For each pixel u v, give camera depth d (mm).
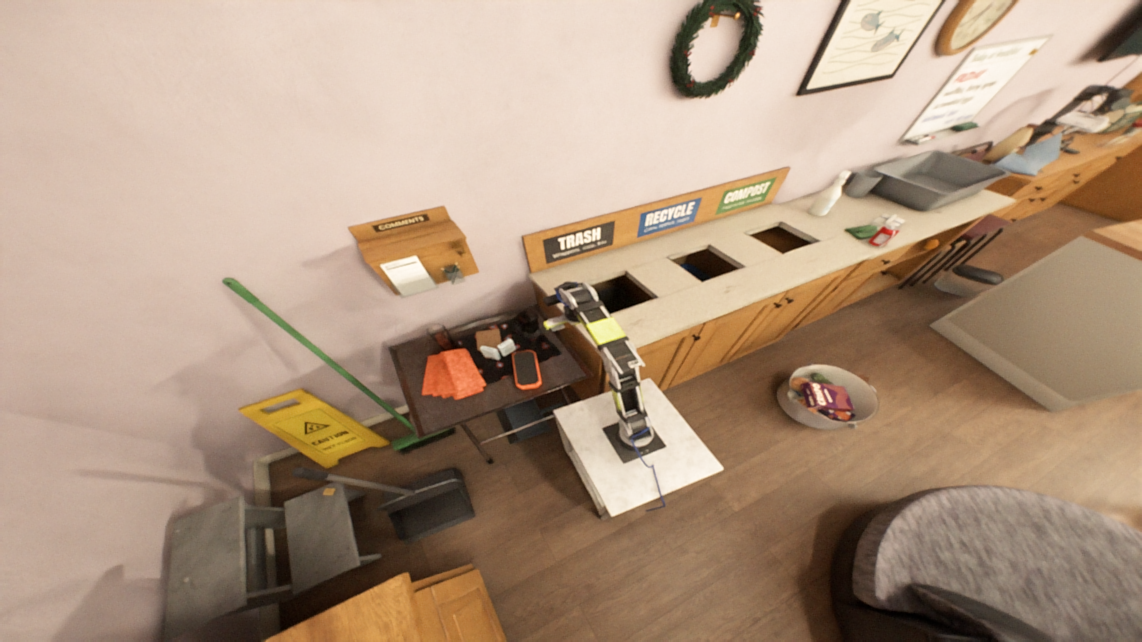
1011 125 2295
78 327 881
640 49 913
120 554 1034
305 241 948
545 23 781
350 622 751
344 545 1330
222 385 1236
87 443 1116
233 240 870
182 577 1081
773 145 1447
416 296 1284
